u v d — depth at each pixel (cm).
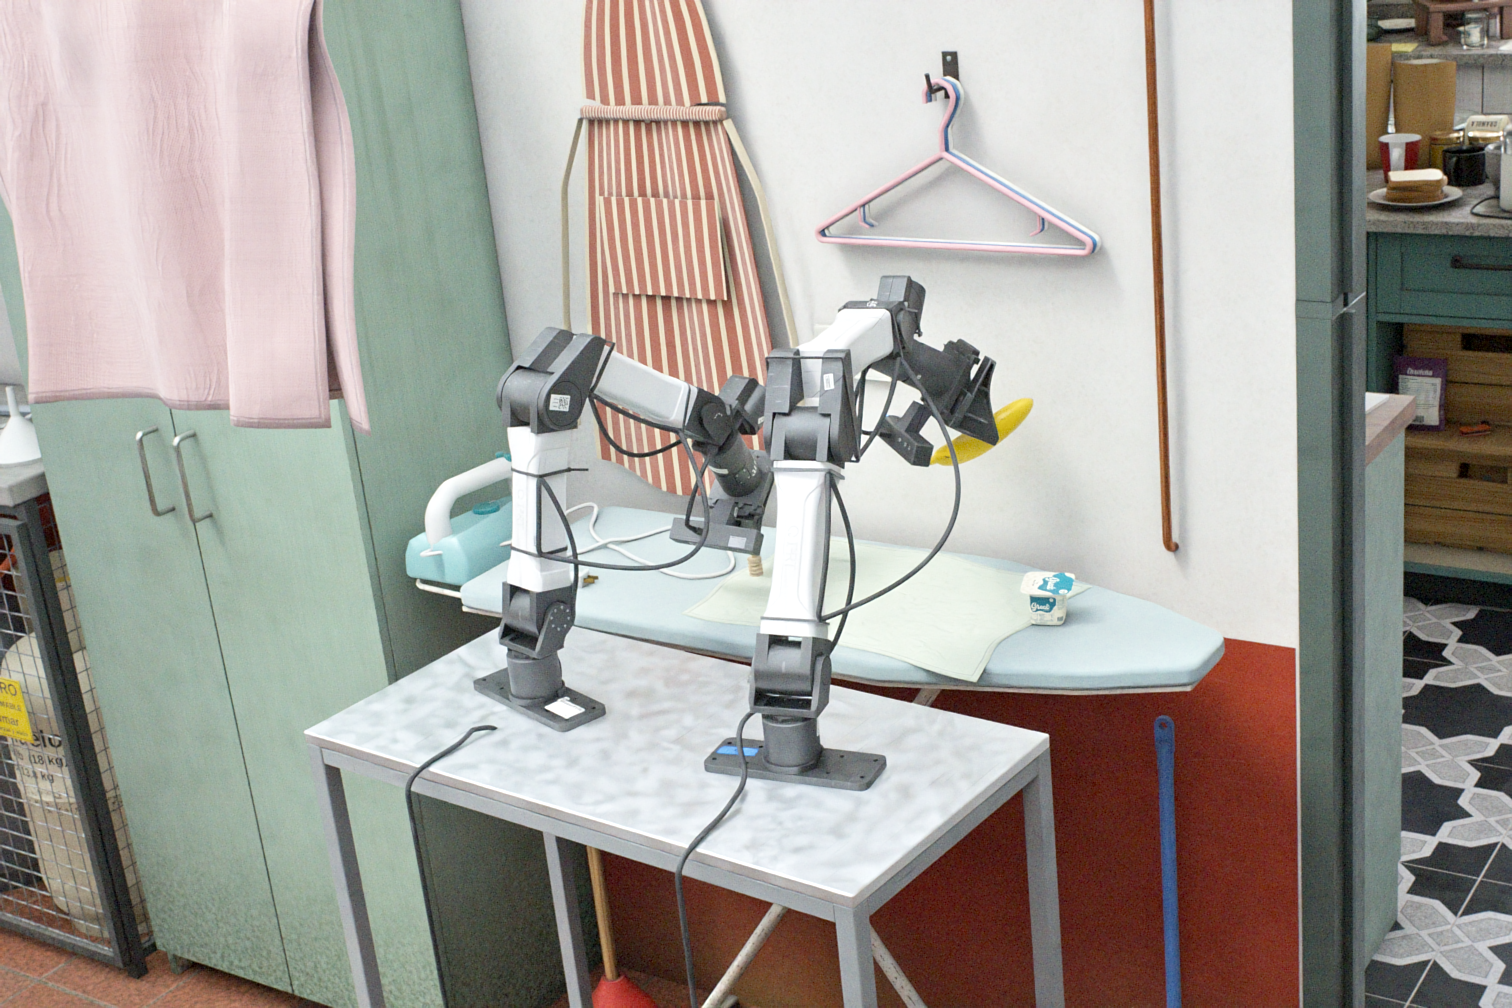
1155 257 251.1
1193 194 248.7
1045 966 240.9
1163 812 270.8
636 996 333.6
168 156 148.1
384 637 302.0
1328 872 270.8
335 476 294.4
